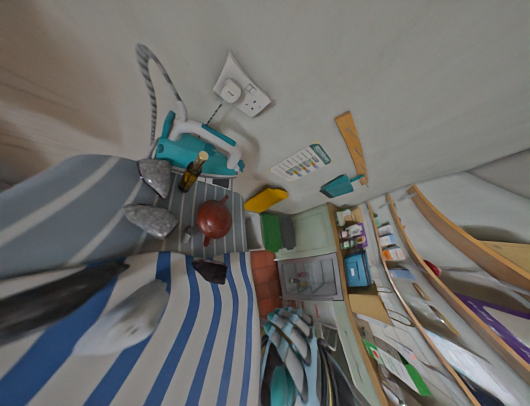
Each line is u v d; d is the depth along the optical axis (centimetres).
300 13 21.8
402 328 111.5
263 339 59.3
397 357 81.4
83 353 15.4
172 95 28.6
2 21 25.1
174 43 23.1
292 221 162.1
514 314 87.4
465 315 93.3
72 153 43.1
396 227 127.2
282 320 20.0
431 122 49.5
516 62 39.6
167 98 29.1
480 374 89.0
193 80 26.6
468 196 107.1
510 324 86.8
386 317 83.1
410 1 24.7
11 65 28.5
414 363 108.1
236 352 26.3
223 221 32.8
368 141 56.1
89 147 40.9
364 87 32.8
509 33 33.8
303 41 23.8
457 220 106.4
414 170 92.7
